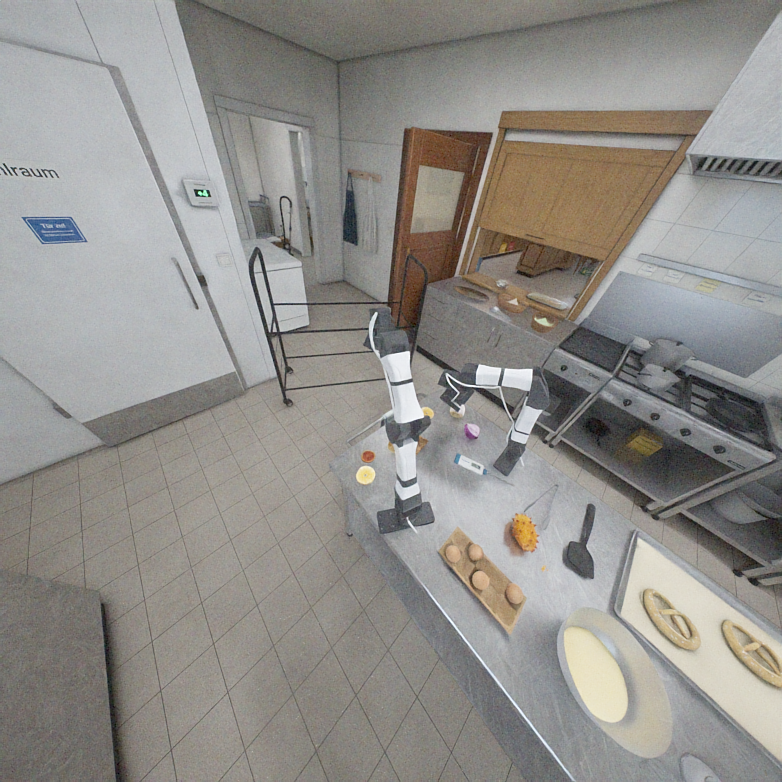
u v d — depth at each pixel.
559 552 0.827
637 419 2.231
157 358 1.694
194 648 1.146
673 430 1.566
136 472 1.695
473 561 0.768
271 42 2.574
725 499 1.684
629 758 0.537
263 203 5.673
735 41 1.295
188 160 1.352
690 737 0.569
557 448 2.293
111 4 0.992
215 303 1.813
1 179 0.997
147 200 1.286
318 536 1.540
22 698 0.718
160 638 1.156
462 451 1.084
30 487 1.553
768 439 1.396
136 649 1.124
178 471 1.733
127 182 1.212
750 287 1.543
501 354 2.316
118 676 1.063
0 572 0.828
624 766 0.529
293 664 1.146
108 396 1.622
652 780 0.520
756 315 1.576
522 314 2.314
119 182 1.196
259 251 1.777
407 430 0.609
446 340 2.733
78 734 0.799
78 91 1.007
